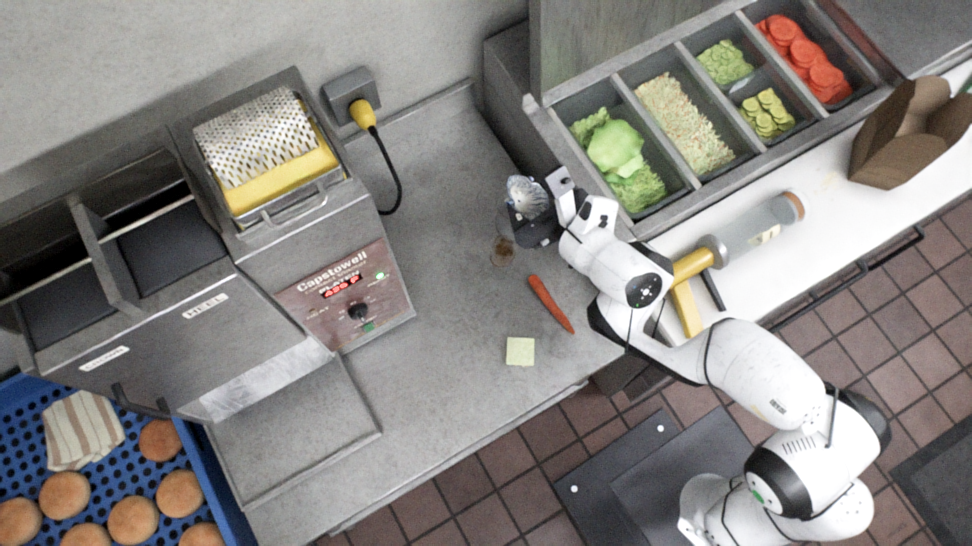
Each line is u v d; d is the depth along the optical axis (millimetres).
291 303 1078
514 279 1561
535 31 1240
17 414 1621
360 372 1488
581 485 2131
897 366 2276
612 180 1474
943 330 2317
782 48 1582
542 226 1188
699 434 1591
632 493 1547
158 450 1565
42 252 890
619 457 2159
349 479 1415
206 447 1544
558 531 2099
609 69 1505
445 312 1534
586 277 1564
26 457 1589
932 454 2174
